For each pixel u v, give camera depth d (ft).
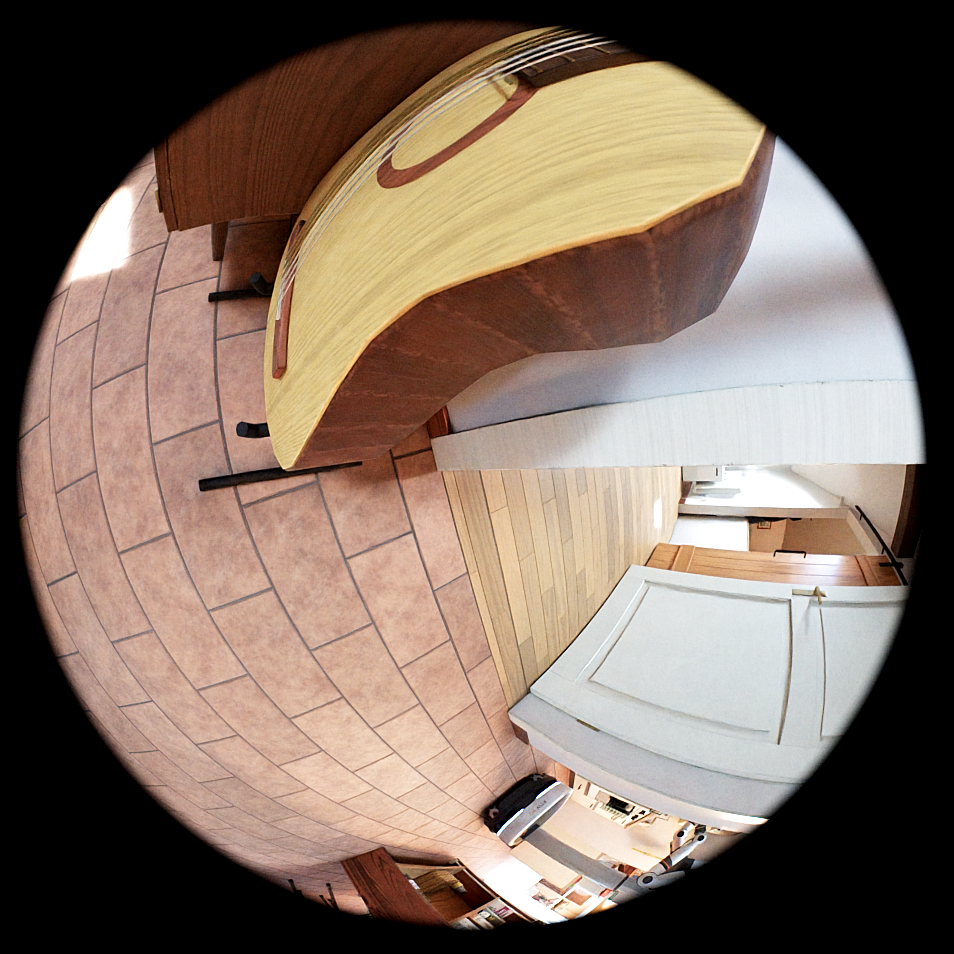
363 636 1.508
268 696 1.035
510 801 2.236
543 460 1.149
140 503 0.692
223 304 0.938
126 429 0.617
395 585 1.674
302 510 1.338
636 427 0.788
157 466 0.777
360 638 1.494
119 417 0.573
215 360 0.976
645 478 4.657
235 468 1.096
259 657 1.062
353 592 1.497
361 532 1.552
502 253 0.185
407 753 1.586
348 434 0.564
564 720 2.046
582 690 2.259
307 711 1.177
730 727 0.918
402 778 1.504
